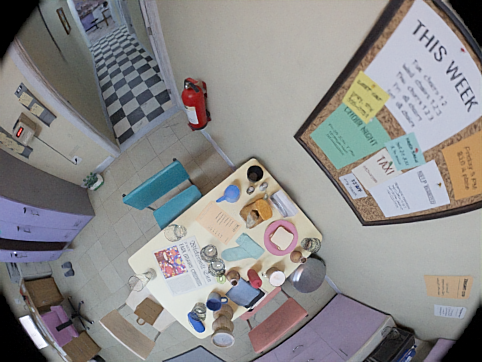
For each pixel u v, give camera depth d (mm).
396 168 298
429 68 106
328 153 498
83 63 1303
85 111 1027
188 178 1103
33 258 556
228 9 368
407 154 252
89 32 2577
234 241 840
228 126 1093
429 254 264
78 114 846
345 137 400
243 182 930
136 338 592
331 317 1112
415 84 154
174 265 761
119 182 1535
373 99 260
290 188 931
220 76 735
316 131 484
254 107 700
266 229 855
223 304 719
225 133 1233
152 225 1472
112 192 1494
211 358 1083
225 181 921
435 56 79
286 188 976
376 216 449
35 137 518
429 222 252
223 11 388
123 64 2030
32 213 475
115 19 2184
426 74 120
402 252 394
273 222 869
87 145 1128
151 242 782
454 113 100
